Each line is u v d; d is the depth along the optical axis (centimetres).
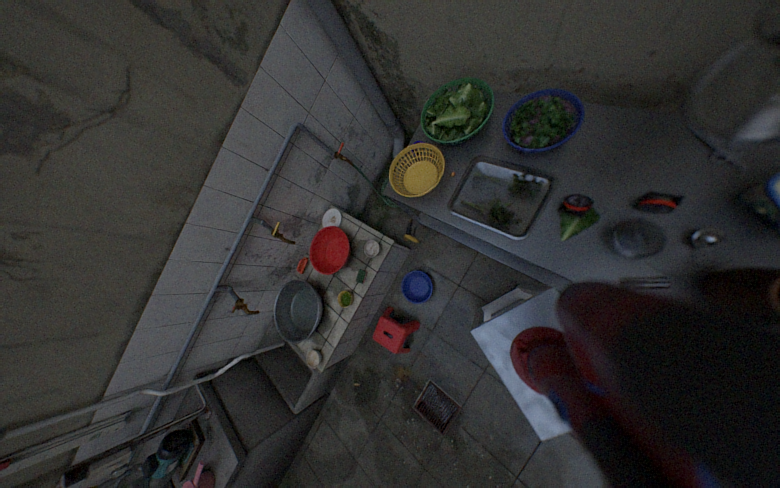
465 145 92.7
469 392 141.0
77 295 83.7
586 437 33.3
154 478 116.4
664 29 52.5
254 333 167.5
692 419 10.8
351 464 166.8
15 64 55.8
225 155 99.9
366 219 199.5
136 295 98.2
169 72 76.0
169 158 86.0
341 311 145.4
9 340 75.8
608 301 22.6
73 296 83.0
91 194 75.0
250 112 99.7
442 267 162.1
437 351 153.7
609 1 52.8
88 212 76.4
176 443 120.5
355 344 176.0
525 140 75.8
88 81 64.8
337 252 155.0
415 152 97.8
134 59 69.3
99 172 74.2
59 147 66.1
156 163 83.8
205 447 126.0
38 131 62.3
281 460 166.7
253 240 130.6
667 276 60.7
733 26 47.0
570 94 71.9
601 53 63.0
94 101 67.2
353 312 141.2
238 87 92.3
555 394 45.8
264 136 108.9
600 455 29.5
